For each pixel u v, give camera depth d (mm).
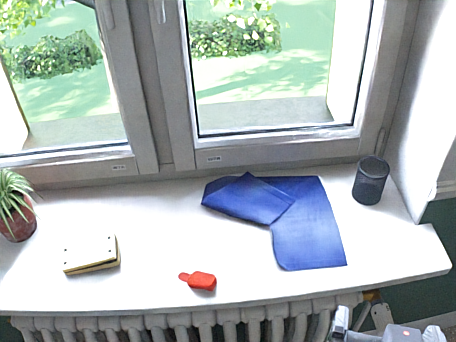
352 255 847
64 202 992
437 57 734
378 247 858
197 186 1023
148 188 1023
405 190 950
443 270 802
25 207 857
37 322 882
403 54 845
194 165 993
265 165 1047
